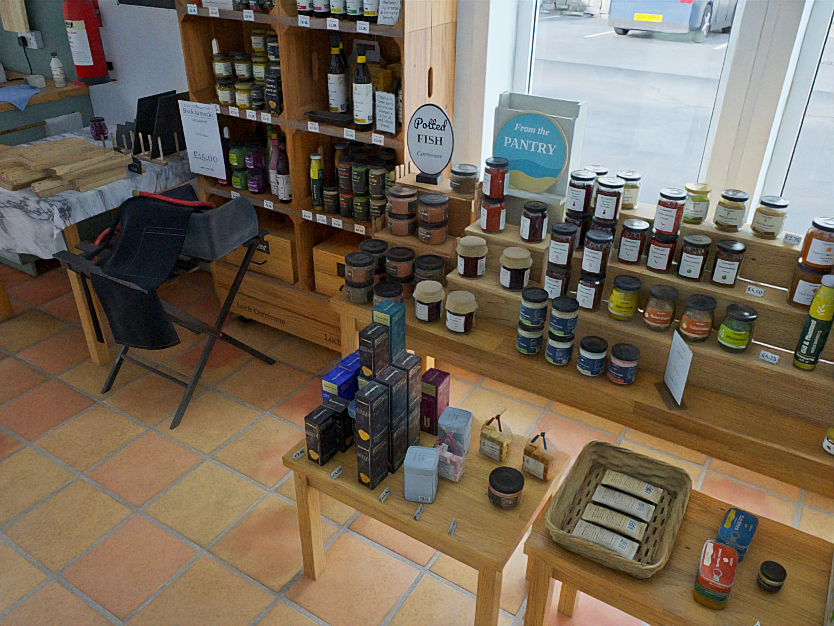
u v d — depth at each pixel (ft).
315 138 8.792
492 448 5.867
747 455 5.068
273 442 8.457
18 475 7.950
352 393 6.169
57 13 11.513
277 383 9.505
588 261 5.534
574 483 5.204
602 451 5.471
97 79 11.150
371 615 6.398
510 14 8.038
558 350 5.573
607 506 5.111
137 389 9.371
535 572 4.998
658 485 5.277
